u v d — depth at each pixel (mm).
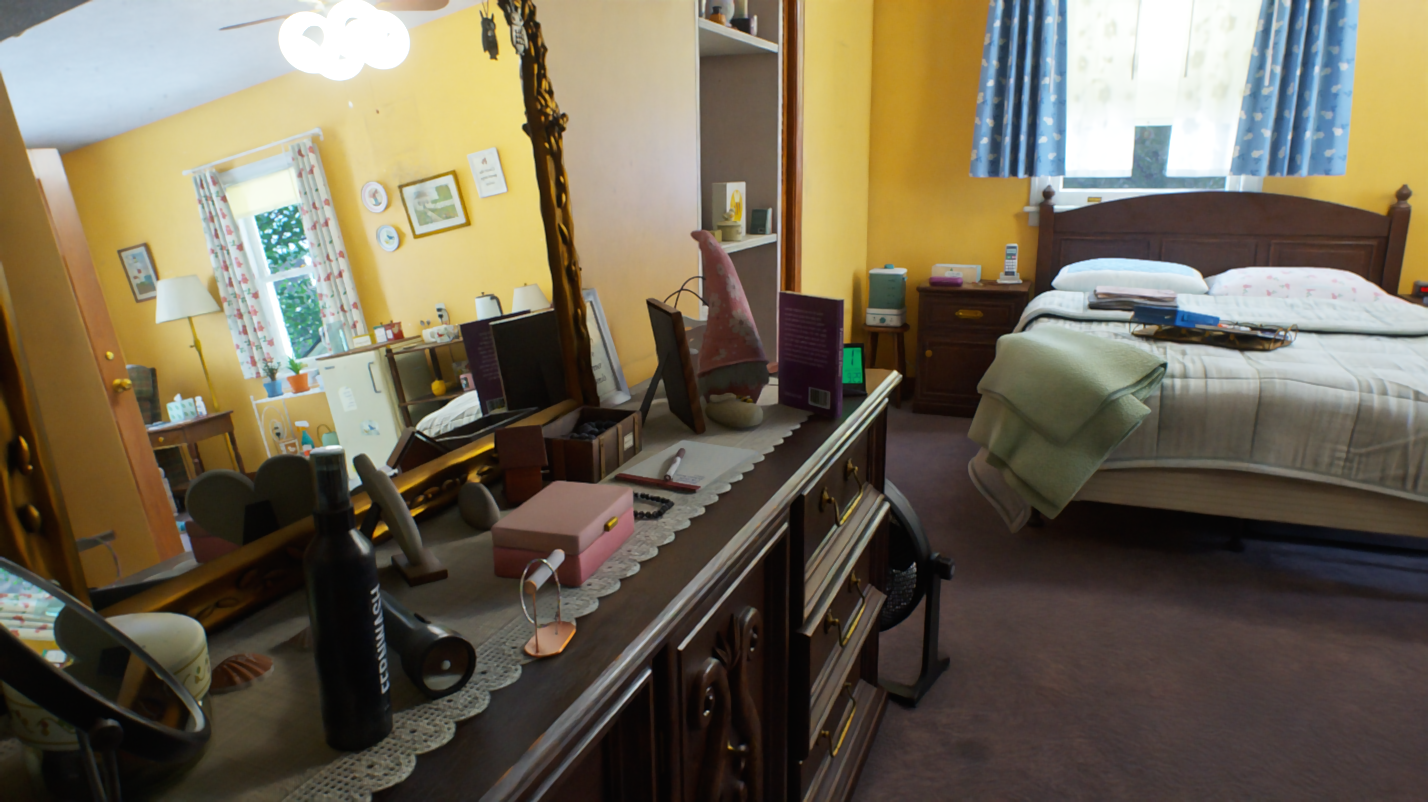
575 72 1589
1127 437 2750
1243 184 4235
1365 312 3485
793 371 1640
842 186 4357
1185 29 4189
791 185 3657
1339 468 2567
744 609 1226
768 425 1546
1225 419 2642
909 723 2078
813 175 3899
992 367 2971
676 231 2027
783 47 3497
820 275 4128
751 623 1224
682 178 2033
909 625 2516
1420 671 2267
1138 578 2783
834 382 1569
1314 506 2633
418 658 750
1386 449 2514
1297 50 3886
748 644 1228
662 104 1911
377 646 692
